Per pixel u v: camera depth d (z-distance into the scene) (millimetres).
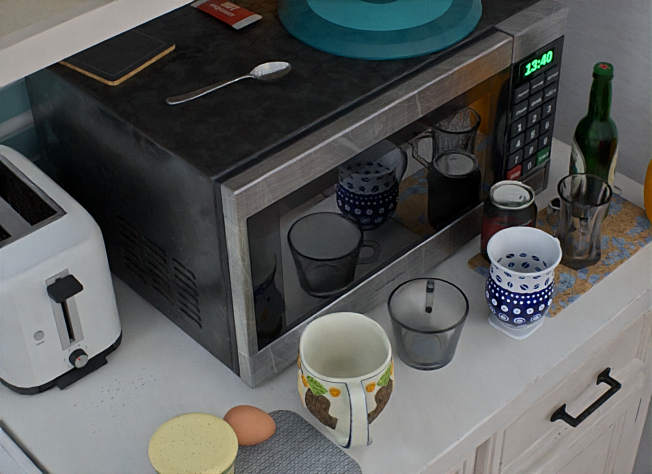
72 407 1281
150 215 1261
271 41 1306
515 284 1288
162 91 1234
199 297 1266
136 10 1055
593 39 1609
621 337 1507
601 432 1609
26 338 1232
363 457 1221
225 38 1314
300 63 1270
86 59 1276
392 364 1197
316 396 1183
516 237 1330
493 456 1380
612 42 1585
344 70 1257
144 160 1208
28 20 1010
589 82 1654
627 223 1494
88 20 1022
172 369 1322
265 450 1225
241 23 1328
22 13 1020
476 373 1308
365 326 1227
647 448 1935
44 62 1011
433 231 1387
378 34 1281
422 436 1240
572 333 1352
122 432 1252
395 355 1332
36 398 1292
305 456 1218
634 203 1532
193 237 1207
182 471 1081
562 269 1430
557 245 1303
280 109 1203
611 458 1704
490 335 1353
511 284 1290
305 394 1194
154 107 1211
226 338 1264
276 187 1139
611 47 1591
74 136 1315
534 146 1456
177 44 1307
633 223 1494
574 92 1685
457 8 1323
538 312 1312
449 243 1425
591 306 1385
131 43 1299
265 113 1198
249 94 1225
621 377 1561
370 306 1366
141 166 1220
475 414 1262
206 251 1200
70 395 1294
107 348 1327
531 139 1442
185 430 1119
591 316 1372
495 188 1401
